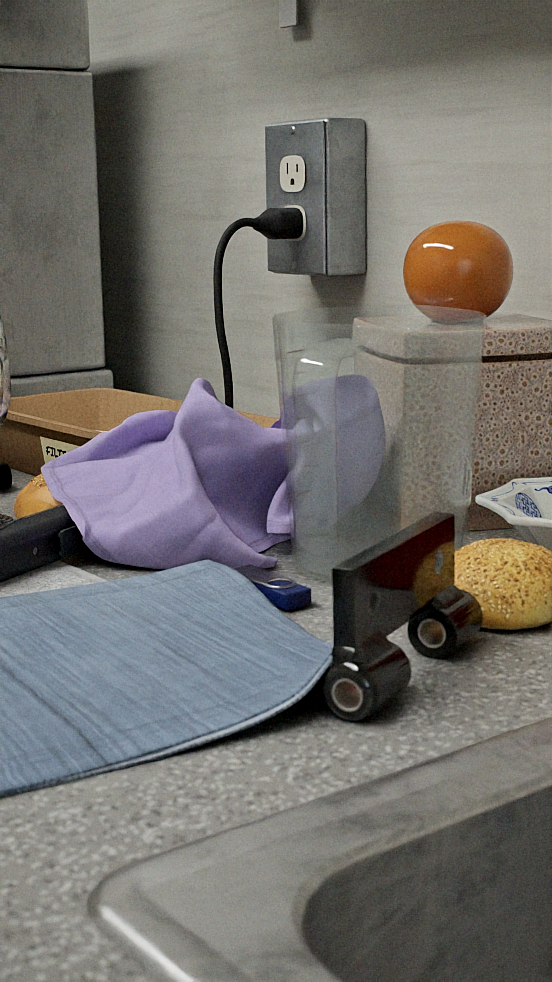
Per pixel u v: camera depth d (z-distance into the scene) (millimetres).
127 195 1369
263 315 1205
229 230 1039
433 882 455
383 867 440
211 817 463
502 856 474
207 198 1251
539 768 492
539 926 490
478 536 837
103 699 555
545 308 930
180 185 1286
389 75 1025
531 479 834
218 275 1034
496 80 937
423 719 546
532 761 498
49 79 1213
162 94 1289
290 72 1124
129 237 1378
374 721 545
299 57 1111
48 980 367
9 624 654
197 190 1263
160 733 523
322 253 1053
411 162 1019
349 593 540
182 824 458
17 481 1025
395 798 470
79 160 1244
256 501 821
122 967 373
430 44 985
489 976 476
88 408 1159
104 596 698
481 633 652
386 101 1032
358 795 469
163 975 367
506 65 928
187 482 759
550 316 928
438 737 528
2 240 1212
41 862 433
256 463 800
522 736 518
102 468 845
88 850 441
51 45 1209
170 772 500
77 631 642
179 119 1271
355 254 1068
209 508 759
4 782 485
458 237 845
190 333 1308
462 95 966
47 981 367
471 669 603
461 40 959
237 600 687
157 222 1329
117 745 513
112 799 478
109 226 1408
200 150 1249
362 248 1071
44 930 393
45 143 1221
